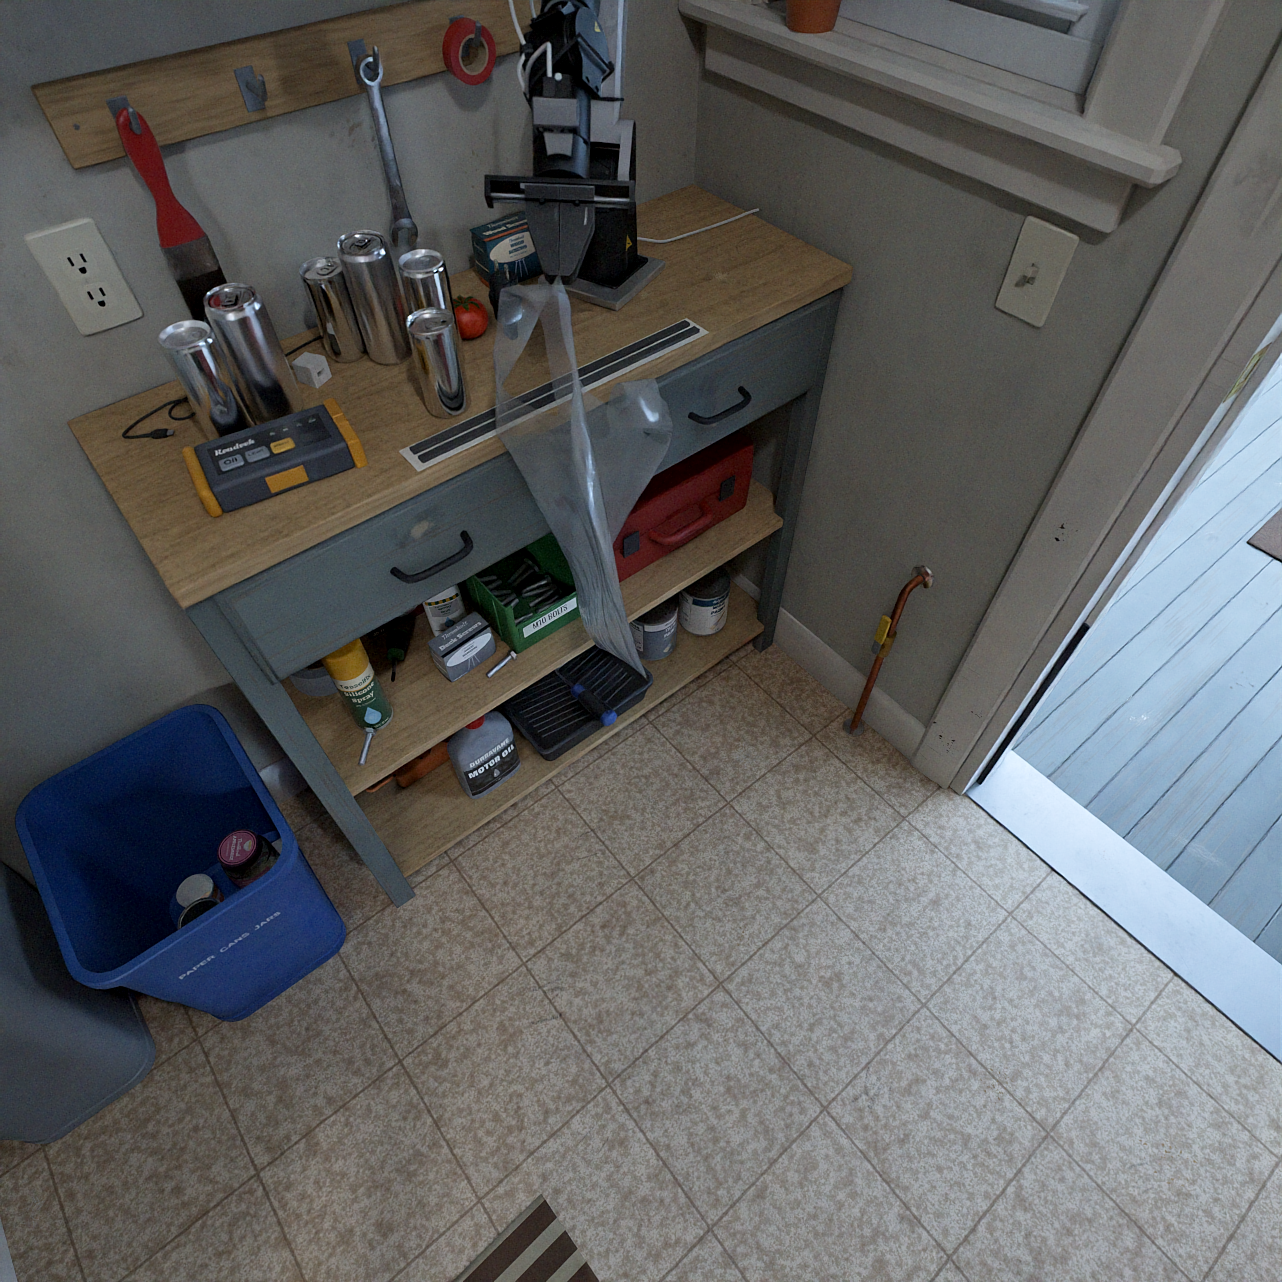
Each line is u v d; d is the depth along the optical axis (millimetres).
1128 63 784
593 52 783
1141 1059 1342
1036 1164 1253
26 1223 1213
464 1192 1234
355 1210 1221
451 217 1112
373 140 987
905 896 1511
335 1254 1189
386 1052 1353
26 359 899
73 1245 1197
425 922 1486
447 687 1295
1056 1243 1193
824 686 1801
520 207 1169
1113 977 1422
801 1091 1316
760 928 1476
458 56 945
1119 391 949
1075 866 1541
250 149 911
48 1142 1263
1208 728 1732
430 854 1460
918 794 1639
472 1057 1348
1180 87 760
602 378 988
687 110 1248
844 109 1043
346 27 882
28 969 1060
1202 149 786
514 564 1453
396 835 1483
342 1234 1203
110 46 784
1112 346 948
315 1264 1182
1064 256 933
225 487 824
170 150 865
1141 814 1611
